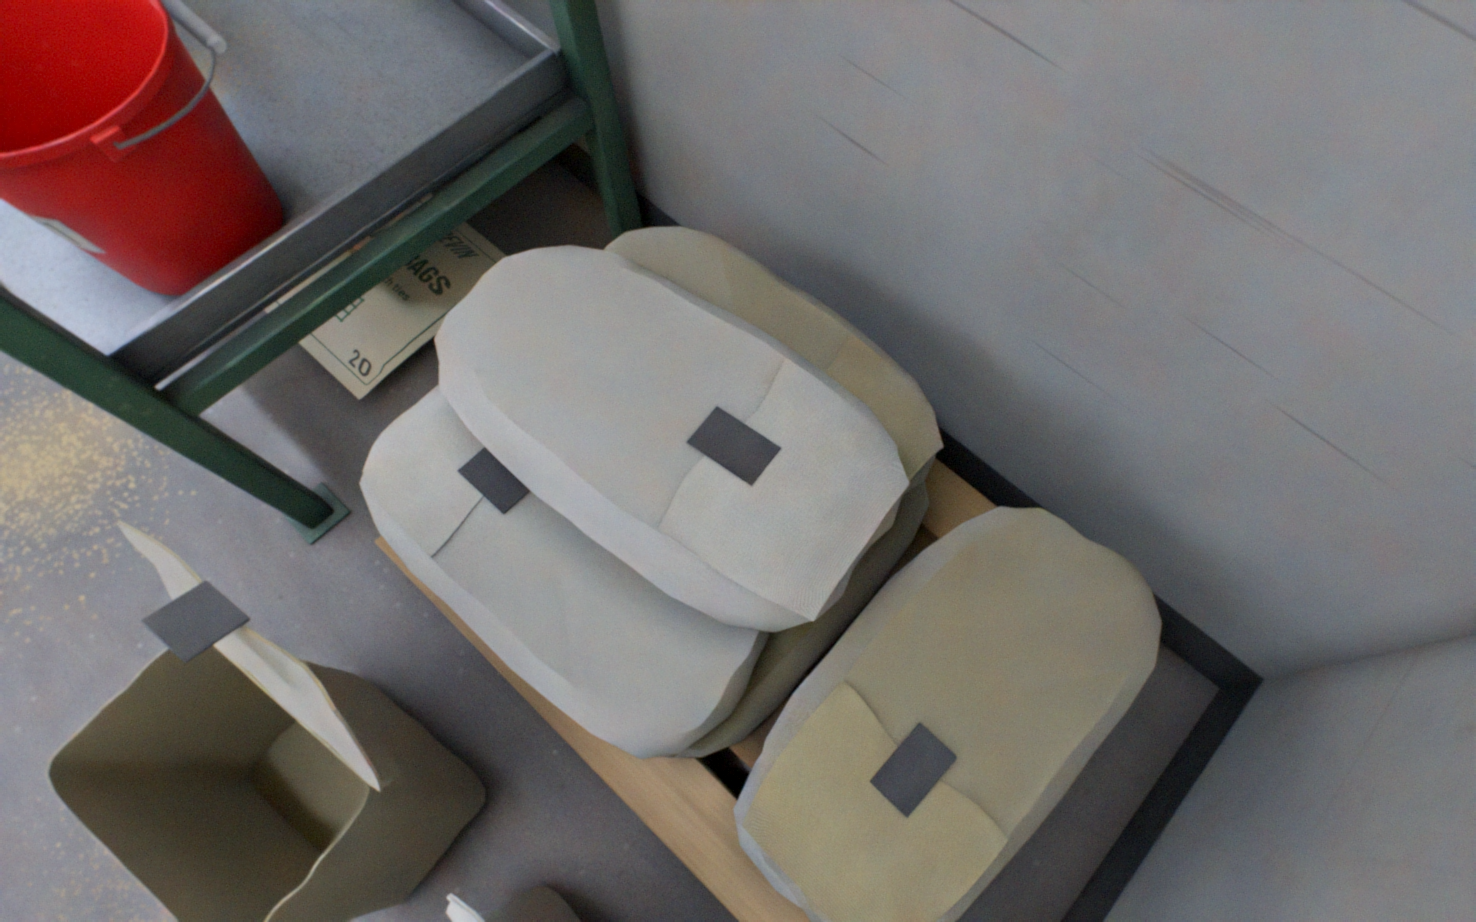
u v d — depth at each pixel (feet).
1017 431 3.175
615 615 2.382
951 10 2.004
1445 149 1.475
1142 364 2.421
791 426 2.197
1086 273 2.316
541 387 2.233
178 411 2.710
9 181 2.164
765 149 3.004
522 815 3.242
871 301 3.245
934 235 2.672
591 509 2.153
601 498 2.124
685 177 3.599
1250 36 1.569
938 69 2.165
